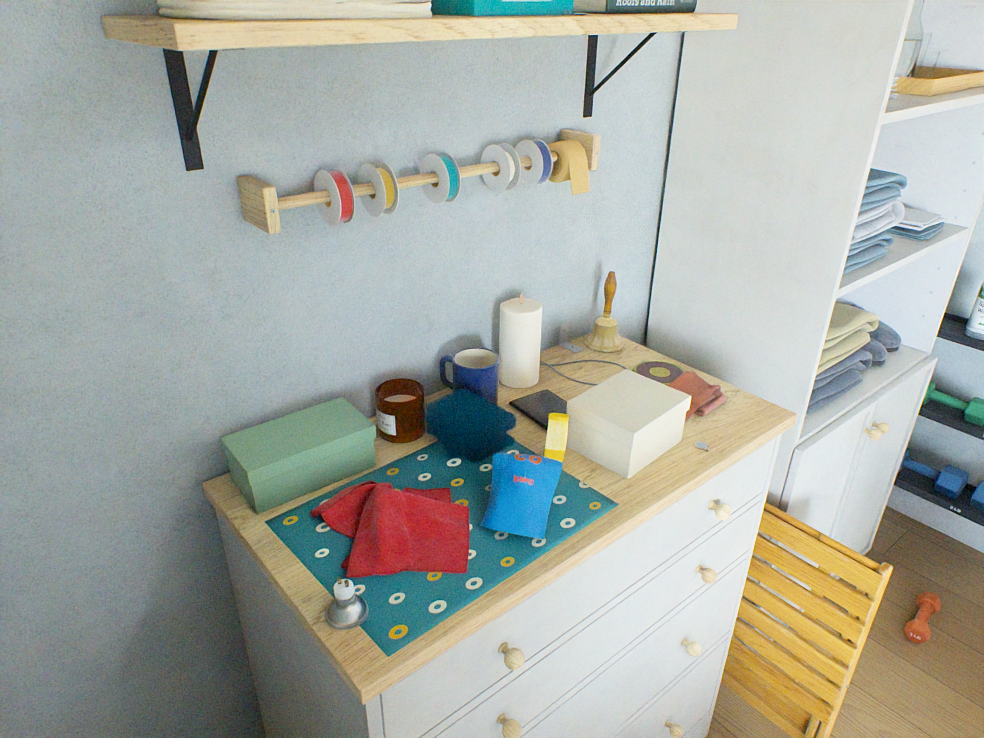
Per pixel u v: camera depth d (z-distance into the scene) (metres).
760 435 1.172
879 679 1.809
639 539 1.053
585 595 1.010
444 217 1.175
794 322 1.364
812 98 1.213
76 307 0.864
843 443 1.610
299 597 0.851
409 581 0.876
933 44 1.610
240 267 0.980
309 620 0.820
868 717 1.713
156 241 0.896
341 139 1.005
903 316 1.839
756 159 1.324
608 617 1.085
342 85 0.976
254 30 0.652
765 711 1.612
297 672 0.981
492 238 1.262
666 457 1.115
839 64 1.163
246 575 1.048
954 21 1.567
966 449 2.184
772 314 1.395
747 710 1.727
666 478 1.066
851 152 1.190
